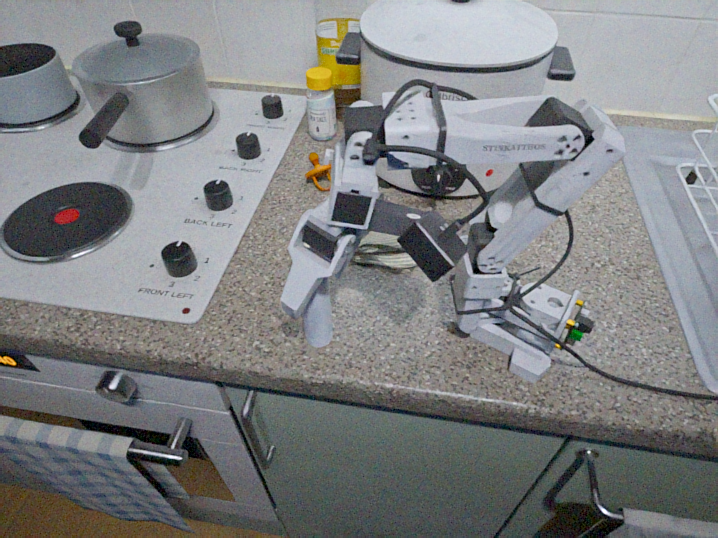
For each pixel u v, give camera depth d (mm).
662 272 560
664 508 602
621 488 580
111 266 555
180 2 804
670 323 510
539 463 566
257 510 911
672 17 705
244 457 708
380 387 459
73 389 626
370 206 335
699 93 775
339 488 749
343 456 650
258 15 800
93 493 739
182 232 596
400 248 551
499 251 382
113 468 633
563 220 625
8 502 1234
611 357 480
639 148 737
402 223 343
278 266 565
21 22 878
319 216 356
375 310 520
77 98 816
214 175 679
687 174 701
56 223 598
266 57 850
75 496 803
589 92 803
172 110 697
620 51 749
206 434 665
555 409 442
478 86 521
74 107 797
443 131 299
